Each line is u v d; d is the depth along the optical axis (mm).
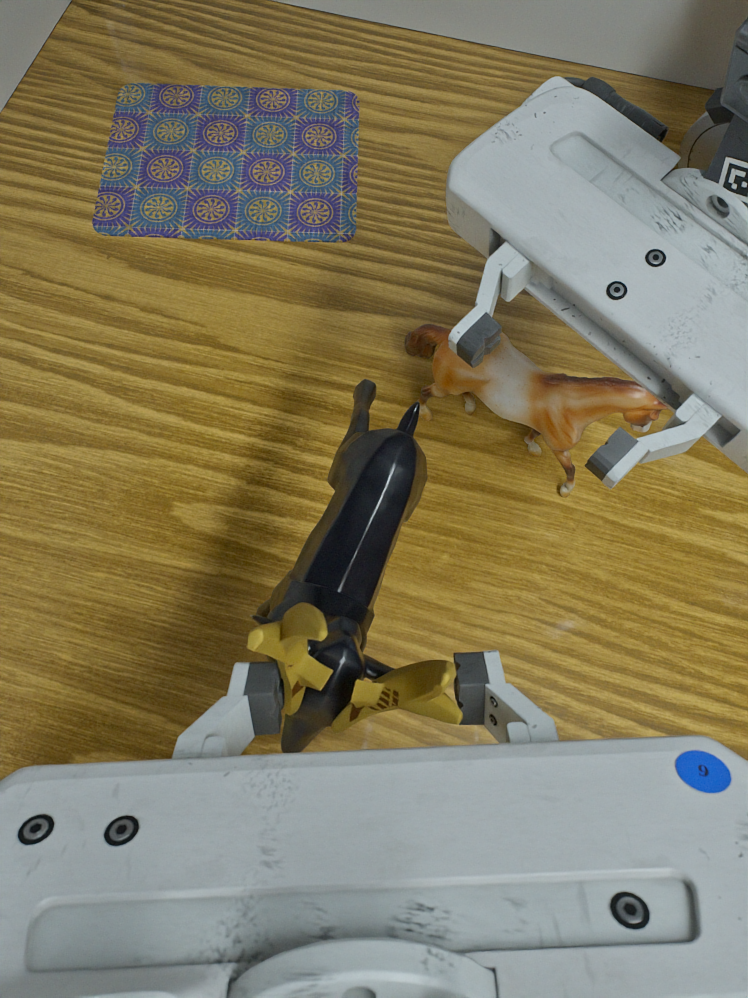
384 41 877
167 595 611
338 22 887
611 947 147
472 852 166
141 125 810
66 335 705
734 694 594
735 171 275
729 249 294
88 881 164
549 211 303
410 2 857
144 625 600
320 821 175
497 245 333
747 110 253
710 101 290
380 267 748
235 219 764
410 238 764
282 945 153
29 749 562
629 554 637
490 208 307
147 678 584
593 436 681
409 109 835
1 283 726
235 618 605
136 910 161
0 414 670
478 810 175
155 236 752
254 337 711
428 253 757
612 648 605
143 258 743
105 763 194
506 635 607
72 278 731
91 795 184
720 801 175
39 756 560
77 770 192
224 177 785
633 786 179
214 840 172
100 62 848
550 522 646
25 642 592
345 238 759
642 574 631
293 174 790
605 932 152
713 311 286
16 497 640
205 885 162
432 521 643
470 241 337
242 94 833
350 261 750
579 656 602
